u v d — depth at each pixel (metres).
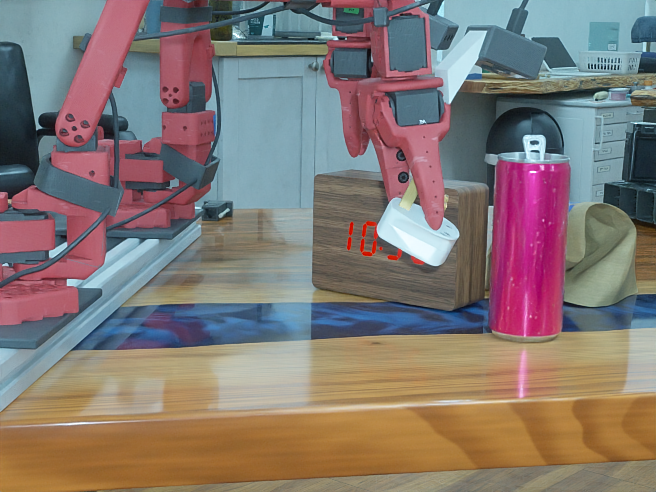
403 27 0.808
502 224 0.908
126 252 1.081
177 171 1.152
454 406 0.768
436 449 0.770
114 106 0.856
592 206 1.031
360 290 1.051
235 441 0.743
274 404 0.757
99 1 3.795
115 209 0.816
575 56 6.225
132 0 0.792
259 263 1.184
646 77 5.909
